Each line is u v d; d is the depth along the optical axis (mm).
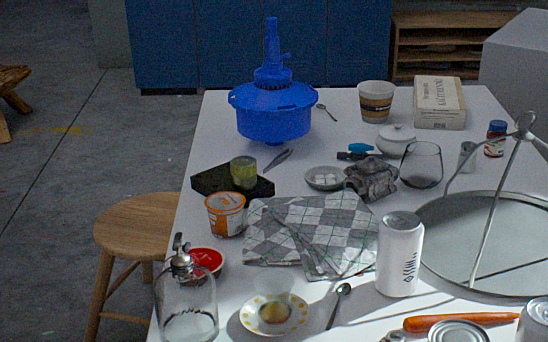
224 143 1527
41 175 2591
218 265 1068
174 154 2784
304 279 1078
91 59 3844
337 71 3386
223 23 3197
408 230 977
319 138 1563
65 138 2895
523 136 1067
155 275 2040
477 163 1466
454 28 3792
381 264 1016
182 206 1274
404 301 1033
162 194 1783
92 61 3813
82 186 2522
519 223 1243
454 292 1056
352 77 3412
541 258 1142
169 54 3245
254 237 1164
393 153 1451
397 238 977
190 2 3130
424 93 1684
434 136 1588
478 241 1186
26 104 3106
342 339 953
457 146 1541
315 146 1524
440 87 1725
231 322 980
